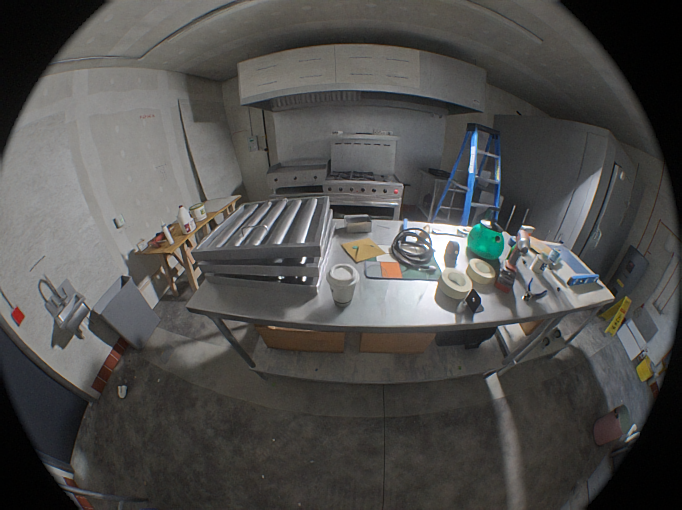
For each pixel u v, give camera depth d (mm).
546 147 1209
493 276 620
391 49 1161
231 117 2639
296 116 2669
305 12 772
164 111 1355
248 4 481
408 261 777
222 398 1058
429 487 554
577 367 749
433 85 1361
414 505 478
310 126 2780
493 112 2030
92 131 559
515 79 1123
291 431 925
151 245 1378
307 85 1538
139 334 1255
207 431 840
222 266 628
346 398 1108
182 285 2043
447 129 2494
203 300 632
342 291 542
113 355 1031
